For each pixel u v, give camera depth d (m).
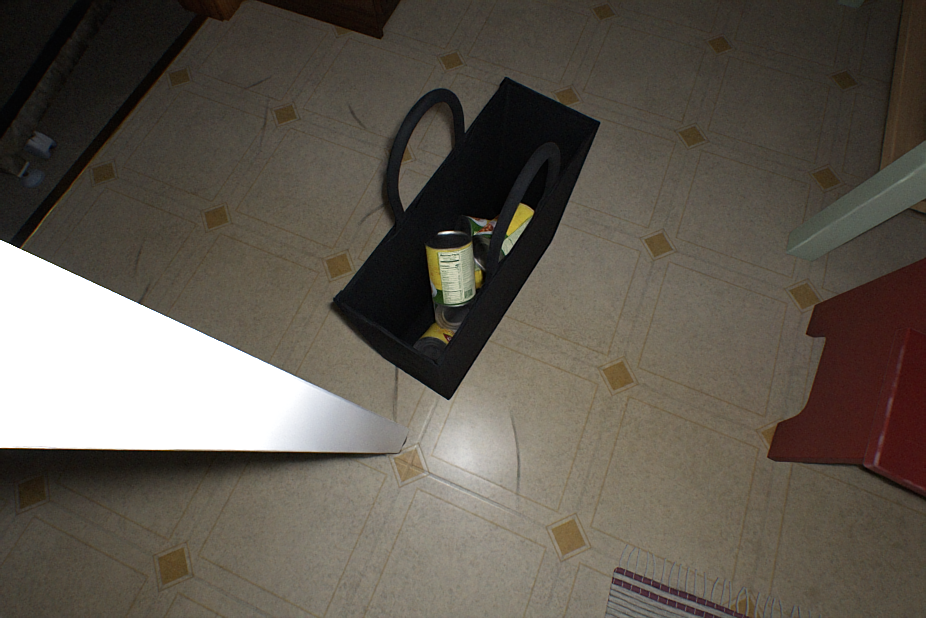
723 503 0.750
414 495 0.759
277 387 0.234
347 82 1.051
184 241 0.919
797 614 0.698
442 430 0.793
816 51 1.067
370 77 1.055
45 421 0.116
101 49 1.092
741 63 1.058
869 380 0.640
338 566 0.726
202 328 0.859
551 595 0.710
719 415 0.797
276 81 1.054
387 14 1.100
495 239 0.434
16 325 0.100
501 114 0.662
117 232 0.928
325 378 0.825
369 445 0.510
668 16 1.108
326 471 0.773
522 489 0.760
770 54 1.066
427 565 0.725
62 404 0.119
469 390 0.815
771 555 0.725
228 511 0.754
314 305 0.871
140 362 0.139
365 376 0.825
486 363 0.831
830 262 0.891
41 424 0.115
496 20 1.110
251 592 0.715
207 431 0.189
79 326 0.115
